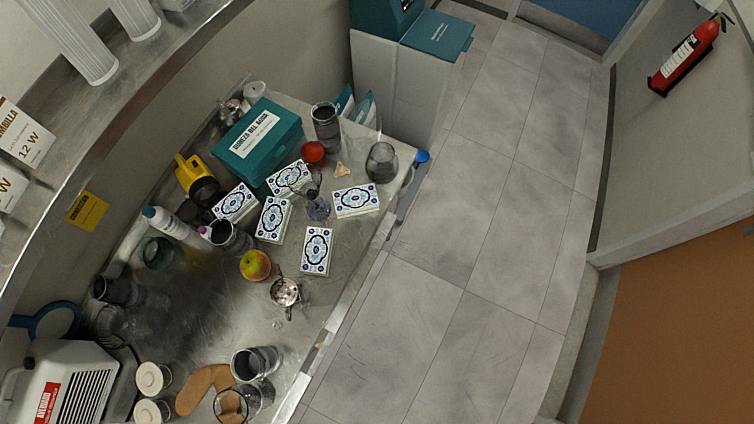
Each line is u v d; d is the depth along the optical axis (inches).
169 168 29.84
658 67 57.86
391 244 65.17
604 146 75.68
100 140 13.96
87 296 24.42
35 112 14.57
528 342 57.53
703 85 40.06
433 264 63.65
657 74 50.58
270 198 29.65
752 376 19.66
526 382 54.52
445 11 95.31
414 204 68.56
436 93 53.38
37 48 13.10
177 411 23.03
